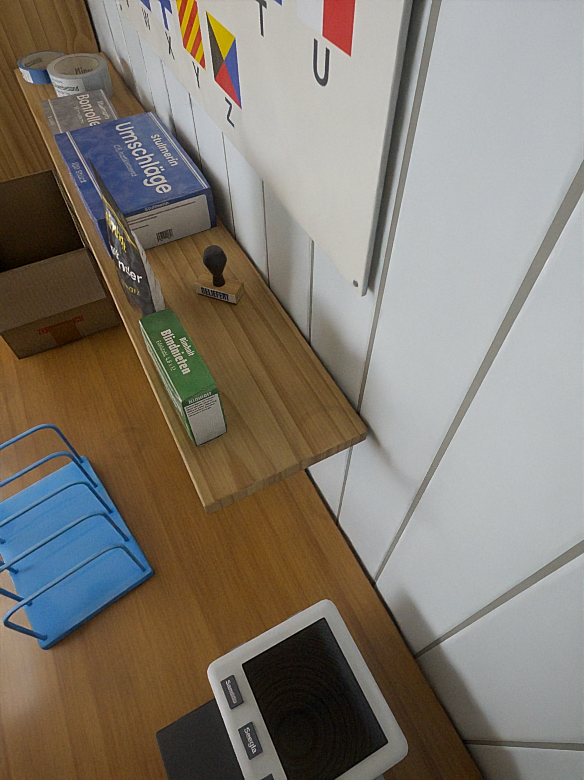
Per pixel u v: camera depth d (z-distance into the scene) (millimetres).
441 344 345
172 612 723
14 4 968
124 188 654
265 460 495
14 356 999
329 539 785
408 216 322
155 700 660
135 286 520
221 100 516
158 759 624
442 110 260
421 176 295
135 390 951
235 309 615
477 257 279
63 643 699
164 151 706
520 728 474
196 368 456
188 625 713
